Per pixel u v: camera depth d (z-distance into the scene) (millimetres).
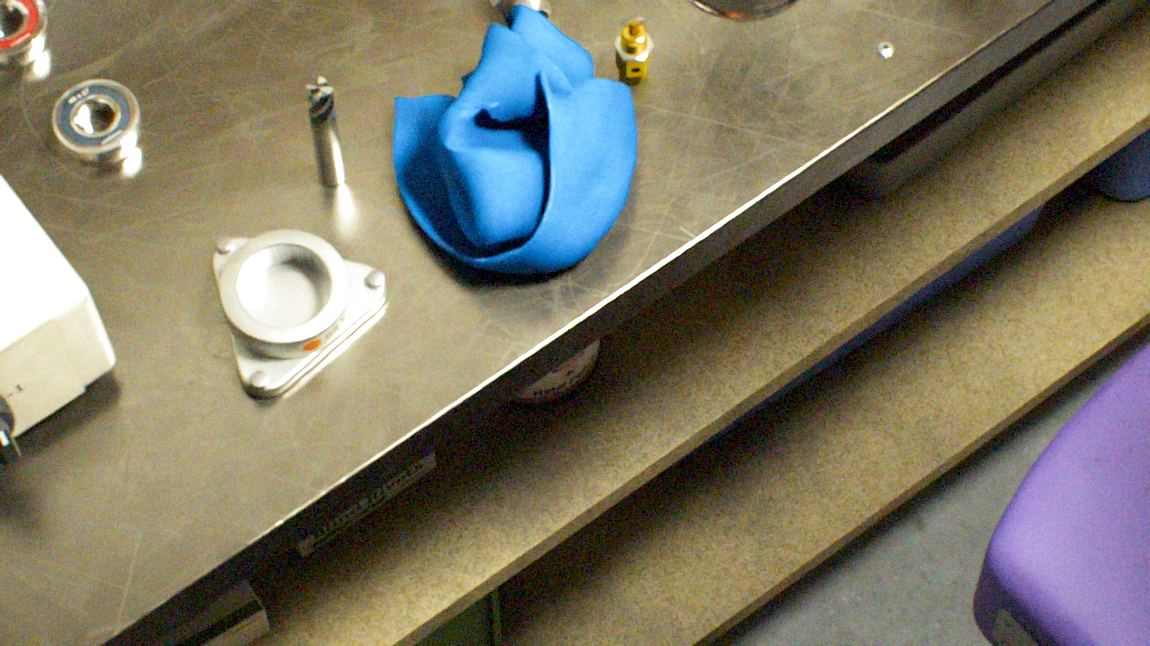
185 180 1387
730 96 1405
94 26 1427
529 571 2011
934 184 1776
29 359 1288
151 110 1405
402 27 1425
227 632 1617
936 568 2183
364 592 1659
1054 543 1312
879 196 1763
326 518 1331
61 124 1388
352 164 1390
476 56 1417
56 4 1433
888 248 1756
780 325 1733
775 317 1736
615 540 2021
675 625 1992
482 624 1934
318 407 1332
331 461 1319
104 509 1310
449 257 1366
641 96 1405
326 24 1426
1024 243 2124
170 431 1327
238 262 1339
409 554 1669
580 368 1695
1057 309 2099
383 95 1407
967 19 1424
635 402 1711
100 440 1325
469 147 1334
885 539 2194
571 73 1371
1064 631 1297
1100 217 2134
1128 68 1813
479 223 1326
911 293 1760
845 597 2173
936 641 2156
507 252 1335
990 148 1787
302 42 1421
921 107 1420
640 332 1732
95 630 1283
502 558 1667
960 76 1423
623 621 1994
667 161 1389
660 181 1384
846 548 2191
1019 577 1308
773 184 1382
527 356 1343
